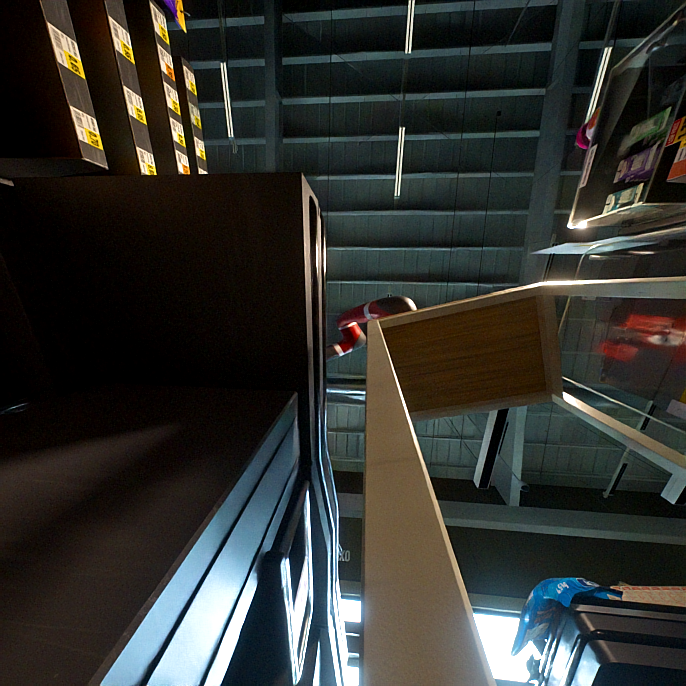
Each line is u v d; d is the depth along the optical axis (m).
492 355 0.639
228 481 0.305
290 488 0.553
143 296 0.535
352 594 4.463
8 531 0.240
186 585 0.225
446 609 0.060
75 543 0.229
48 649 0.162
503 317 0.606
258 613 0.892
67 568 0.209
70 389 0.597
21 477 0.307
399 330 0.637
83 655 0.160
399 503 0.091
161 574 0.206
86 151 0.533
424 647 0.054
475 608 4.316
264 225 0.470
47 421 0.433
